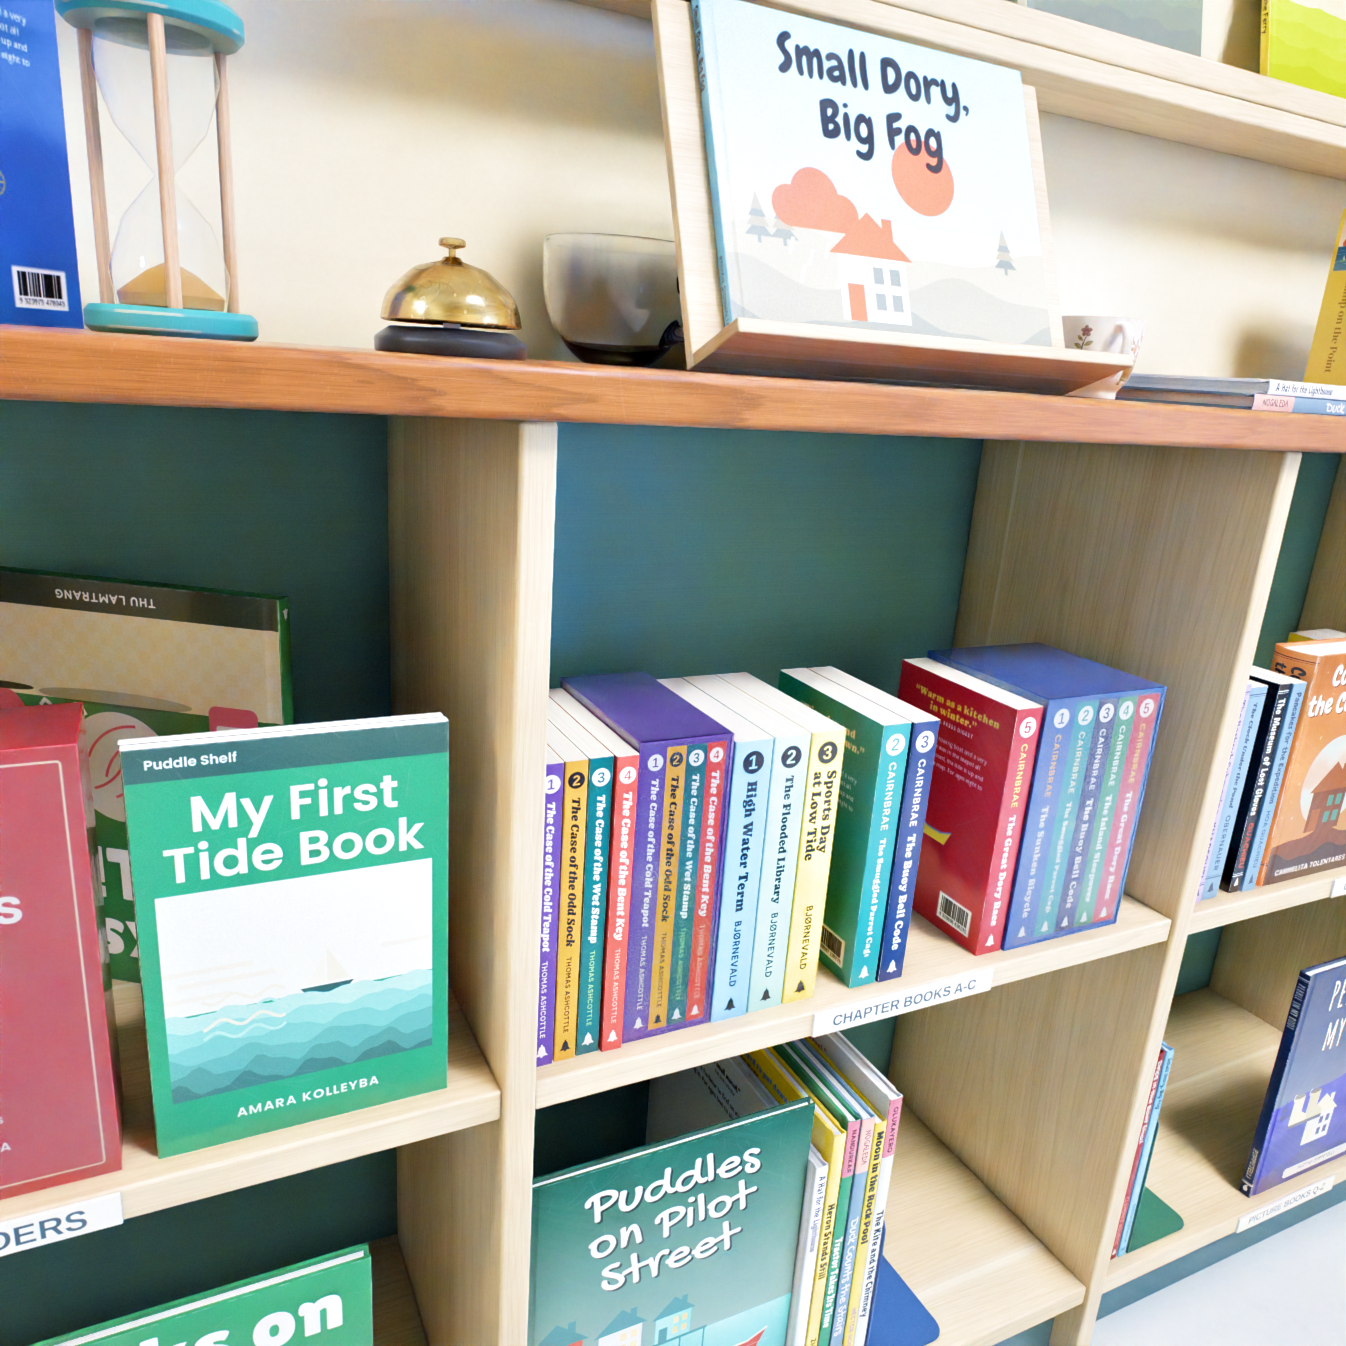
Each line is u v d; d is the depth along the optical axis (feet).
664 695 2.244
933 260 2.412
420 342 1.782
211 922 1.687
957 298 2.436
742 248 2.182
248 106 2.259
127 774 1.564
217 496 2.387
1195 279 3.648
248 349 1.379
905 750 2.259
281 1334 2.032
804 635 3.246
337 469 2.486
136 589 1.973
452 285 1.788
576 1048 2.099
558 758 1.904
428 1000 1.911
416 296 1.783
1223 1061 4.331
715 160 2.172
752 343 2.045
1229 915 2.941
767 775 2.109
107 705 2.054
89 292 2.229
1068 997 3.176
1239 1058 4.358
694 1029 2.212
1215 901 2.942
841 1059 2.765
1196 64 2.984
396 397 1.476
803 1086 2.696
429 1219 2.730
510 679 1.753
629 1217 2.341
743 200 2.193
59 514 2.258
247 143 2.278
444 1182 2.526
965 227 2.465
